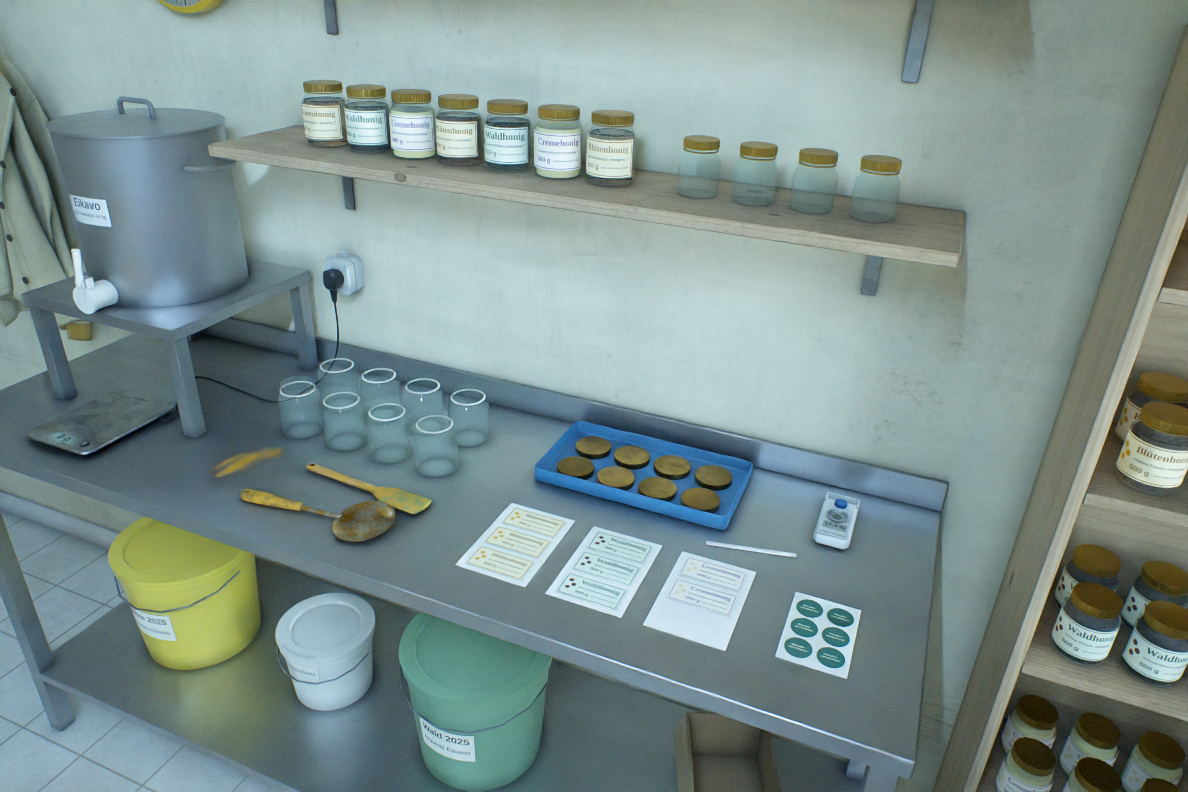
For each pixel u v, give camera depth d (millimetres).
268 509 1460
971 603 1593
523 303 1705
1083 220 1254
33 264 2016
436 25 1526
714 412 1638
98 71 1889
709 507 1483
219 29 1714
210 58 1754
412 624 1775
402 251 1769
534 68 1488
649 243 1542
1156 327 1267
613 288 1610
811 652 1199
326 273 1775
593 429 1710
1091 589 1302
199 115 1668
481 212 1654
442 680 1649
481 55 1517
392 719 1909
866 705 1120
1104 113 1188
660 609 1269
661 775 1804
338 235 1818
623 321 1632
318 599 1992
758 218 1227
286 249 1893
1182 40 1108
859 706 1118
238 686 1978
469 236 1688
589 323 1664
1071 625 1294
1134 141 1188
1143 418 1146
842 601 1302
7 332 2447
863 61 1280
